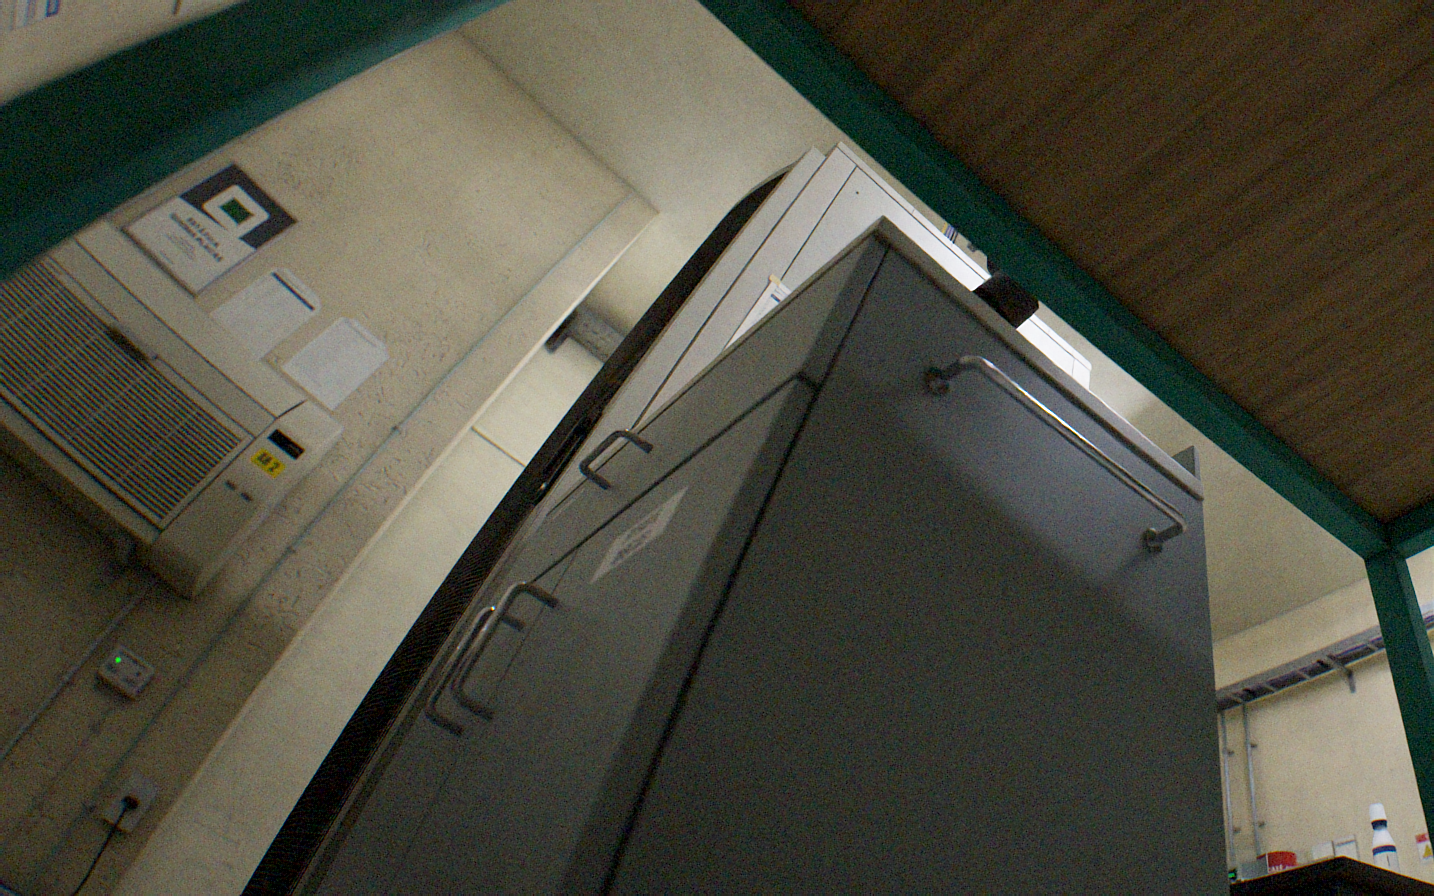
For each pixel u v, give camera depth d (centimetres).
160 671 114.9
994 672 45.3
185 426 136.2
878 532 45.1
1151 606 62.1
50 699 91.0
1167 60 60.1
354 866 39.4
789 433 44.3
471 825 30.5
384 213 231.6
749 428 46.3
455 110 277.5
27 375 107.8
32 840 74.1
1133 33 59.0
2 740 79.0
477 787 33.8
